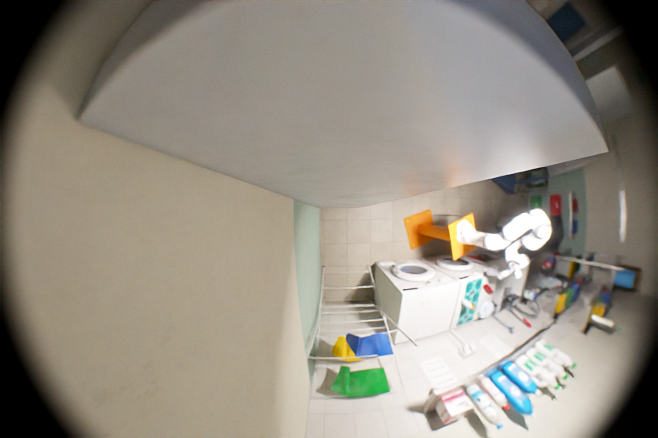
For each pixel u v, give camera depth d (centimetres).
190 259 13.0
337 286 181.3
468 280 96.3
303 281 76.4
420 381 58.7
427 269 128.4
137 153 6.4
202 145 9.9
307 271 89.5
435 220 181.3
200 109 5.8
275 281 39.4
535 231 42.9
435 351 81.2
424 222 180.0
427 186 32.6
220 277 18.0
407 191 41.9
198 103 5.3
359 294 181.3
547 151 6.5
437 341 91.3
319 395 52.7
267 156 14.9
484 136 8.2
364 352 55.1
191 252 13.3
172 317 8.7
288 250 54.1
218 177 18.6
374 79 5.4
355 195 52.9
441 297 96.3
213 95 5.1
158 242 9.0
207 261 15.8
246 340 20.5
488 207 181.3
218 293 16.9
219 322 15.5
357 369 78.6
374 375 64.7
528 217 47.5
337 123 9.5
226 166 16.2
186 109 5.3
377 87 5.9
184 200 12.6
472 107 5.7
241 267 24.0
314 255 123.8
